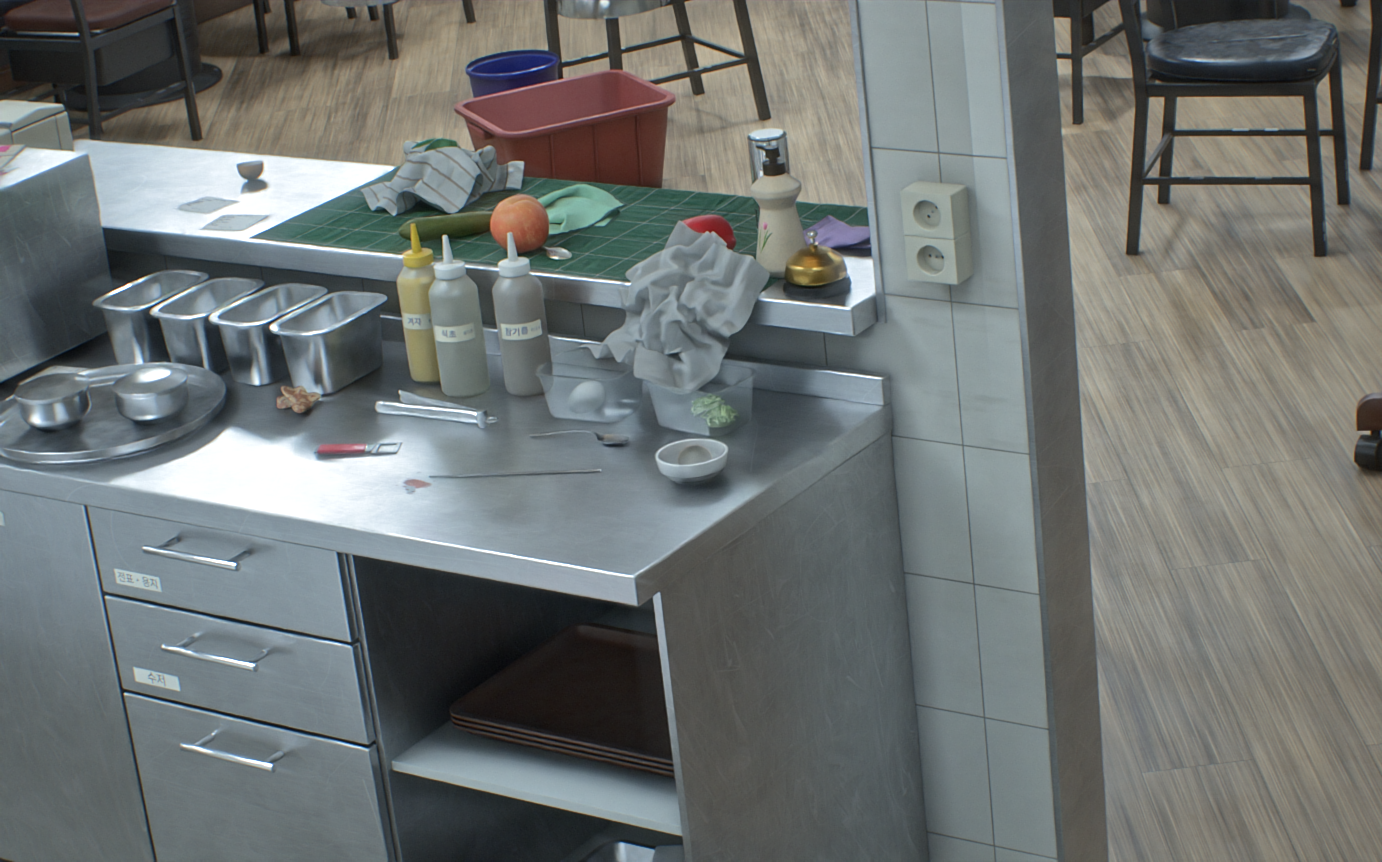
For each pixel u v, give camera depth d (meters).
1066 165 7.985
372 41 10.080
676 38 8.926
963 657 4.232
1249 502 5.845
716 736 3.889
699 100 8.954
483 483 4.020
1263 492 5.882
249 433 4.286
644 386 4.293
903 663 4.261
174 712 4.306
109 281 4.725
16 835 4.623
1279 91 7.002
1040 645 4.152
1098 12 9.438
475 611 4.253
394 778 4.149
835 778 4.147
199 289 4.597
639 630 4.441
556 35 8.735
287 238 4.607
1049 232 3.992
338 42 10.120
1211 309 6.860
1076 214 7.595
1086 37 9.071
